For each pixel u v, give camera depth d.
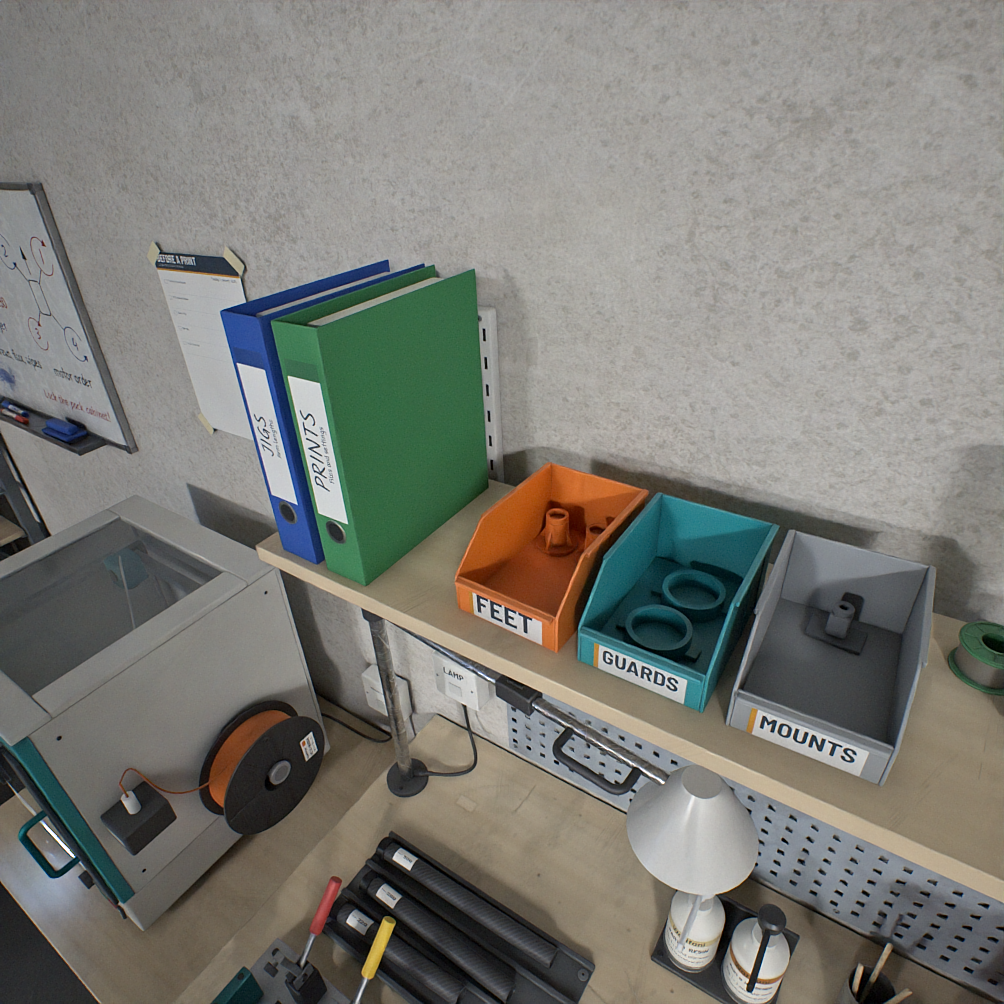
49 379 1.436
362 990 0.713
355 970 0.825
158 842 0.977
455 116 0.619
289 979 0.753
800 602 0.568
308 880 0.927
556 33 0.533
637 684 0.503
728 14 0.463
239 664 1.023
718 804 0.581
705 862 0.580
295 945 0.853
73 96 0.933
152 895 0.993
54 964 1.638
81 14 0.841
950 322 0.476
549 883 0.911
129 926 1.018
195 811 1.024
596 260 0.609
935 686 0.489
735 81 0.480
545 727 0.965
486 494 0.755
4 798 2.059
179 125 0.836
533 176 0.604
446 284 0.604
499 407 0.753
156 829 0.890
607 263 0.605
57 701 0.797
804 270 0.515
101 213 1.033
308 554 0.652
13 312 1.379
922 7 0.403
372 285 0.594
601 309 0.630
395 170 0.685
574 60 0.536
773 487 0.617
